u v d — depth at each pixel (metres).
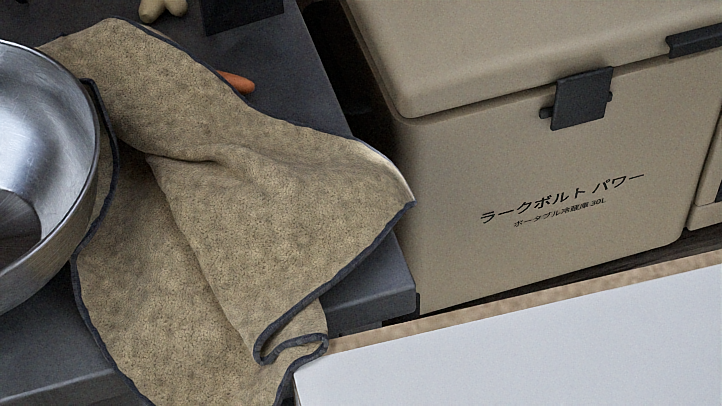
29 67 0.991
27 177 1.023
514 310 0.914
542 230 1.401
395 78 1.158
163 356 0.925
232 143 1.036
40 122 1.018
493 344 0.896
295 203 0.949
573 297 0.920
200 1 1.112
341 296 0.959
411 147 1.217
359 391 0.874
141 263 0.958
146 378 0.925
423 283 1.408
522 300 0.920
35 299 0.963
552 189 1.344
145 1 1.151
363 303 0.958
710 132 1.362
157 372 0.926
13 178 1.028
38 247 0.851
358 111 1.284
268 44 1.138
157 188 0.989
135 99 1.034
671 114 1.306
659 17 1.195
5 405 0.910
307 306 0.918
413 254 1.361
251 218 0.944
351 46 1.308
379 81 1.229
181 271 0.944
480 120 1.211
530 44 1.173
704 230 1.550
